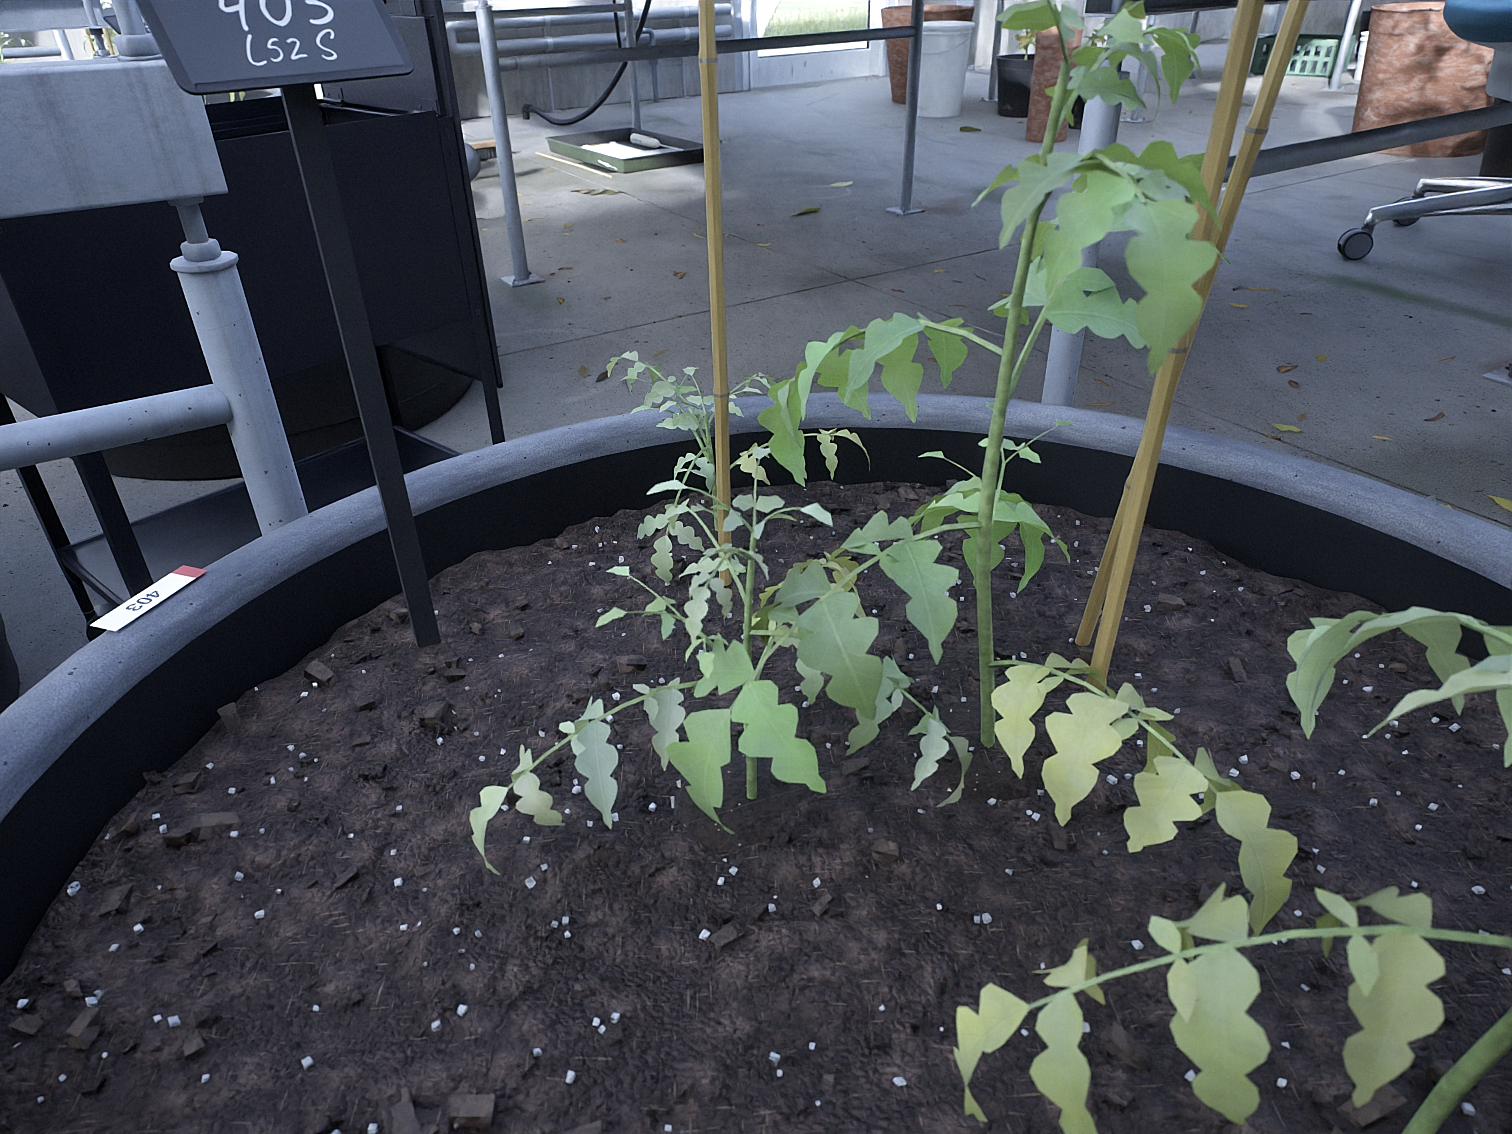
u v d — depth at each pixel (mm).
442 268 1055
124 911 437
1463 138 3305
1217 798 374
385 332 1030
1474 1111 349
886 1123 346
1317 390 1707
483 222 2854
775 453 517
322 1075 366
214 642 543
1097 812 476
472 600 633
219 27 411
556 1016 384
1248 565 671
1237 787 382
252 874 447
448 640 602
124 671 493
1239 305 2091
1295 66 5392
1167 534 685
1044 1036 285
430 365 1614
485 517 678
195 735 538
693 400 650
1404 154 3373
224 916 433
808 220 2801
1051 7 311
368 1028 387
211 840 461
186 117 566
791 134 4018
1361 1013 258
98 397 850
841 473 761
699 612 367
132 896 444
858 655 388
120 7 542
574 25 4595
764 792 485
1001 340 1948
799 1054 371
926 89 4273
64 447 612
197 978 403
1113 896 425
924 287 2249
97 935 426
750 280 2322
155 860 457
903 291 2215
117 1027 385
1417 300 2098
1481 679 286
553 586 642
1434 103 3260
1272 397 1685
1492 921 416
